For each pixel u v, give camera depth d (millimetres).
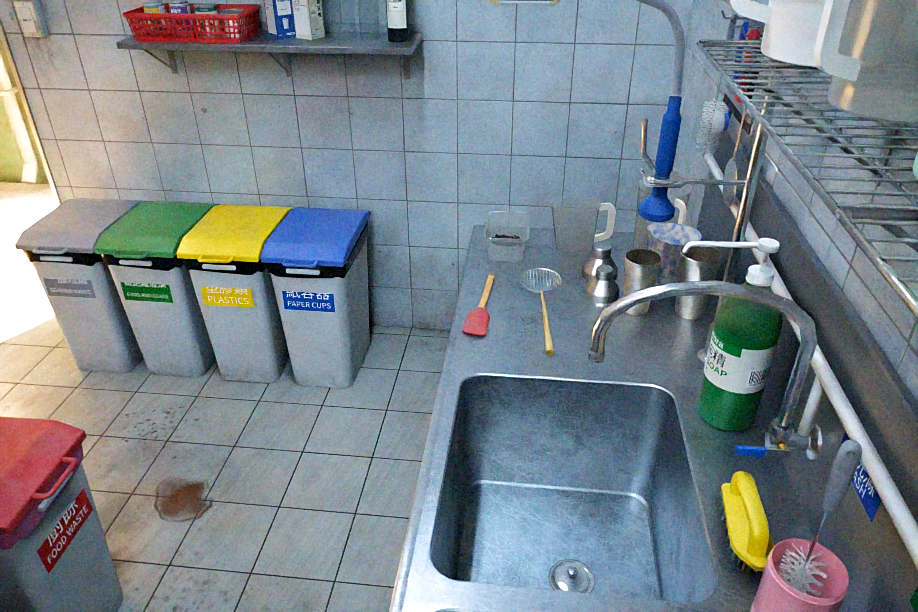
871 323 985
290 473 2366
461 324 1605
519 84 2493
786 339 1248
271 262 2436
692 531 1176
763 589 926
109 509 2238
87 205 2744
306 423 2578
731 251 1349
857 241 451
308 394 2720
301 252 2433
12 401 2695
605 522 1497
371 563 2059
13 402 2690
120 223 2603
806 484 1126
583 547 1443
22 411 2645
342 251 2425
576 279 1777
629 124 2523
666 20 2328
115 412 2637
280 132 2693
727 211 1672
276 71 2569
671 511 1330
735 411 1267
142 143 2784
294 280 2482
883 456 893
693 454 1247
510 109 2544
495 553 1431
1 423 1667
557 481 1575
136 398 2706
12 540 1479
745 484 1075
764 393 1346
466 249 2870
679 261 1574
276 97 2621
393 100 2576
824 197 507
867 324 996
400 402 2676
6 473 1529
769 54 855
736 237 1329
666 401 1412
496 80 2495
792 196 1312
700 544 1124
